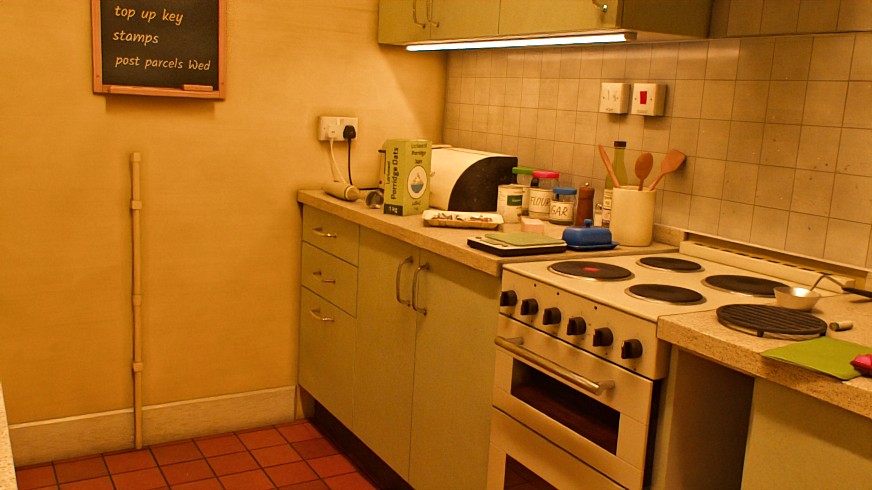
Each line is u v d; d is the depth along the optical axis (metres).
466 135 3.134
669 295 1.641
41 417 2.723
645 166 2.103
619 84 2.352
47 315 2.675
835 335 1.409
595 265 1.906
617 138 2.418
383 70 3.111
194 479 2.668
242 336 3.021
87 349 2.756
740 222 2.051
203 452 2.866
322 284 2.897
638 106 2.282
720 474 1.608
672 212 2.244
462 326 2.089
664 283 1.789
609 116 2.443
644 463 1.537
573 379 1.601
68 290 2.692
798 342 1.341
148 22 2.656
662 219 2.277
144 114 2.710
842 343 1.344
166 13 2.678
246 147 2.900
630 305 1.573
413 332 2.321
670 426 1.511
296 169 3.008
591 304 1.642
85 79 2.604
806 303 1.536
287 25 2.895
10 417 2.676
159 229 2.802
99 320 2.758
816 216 1.870
